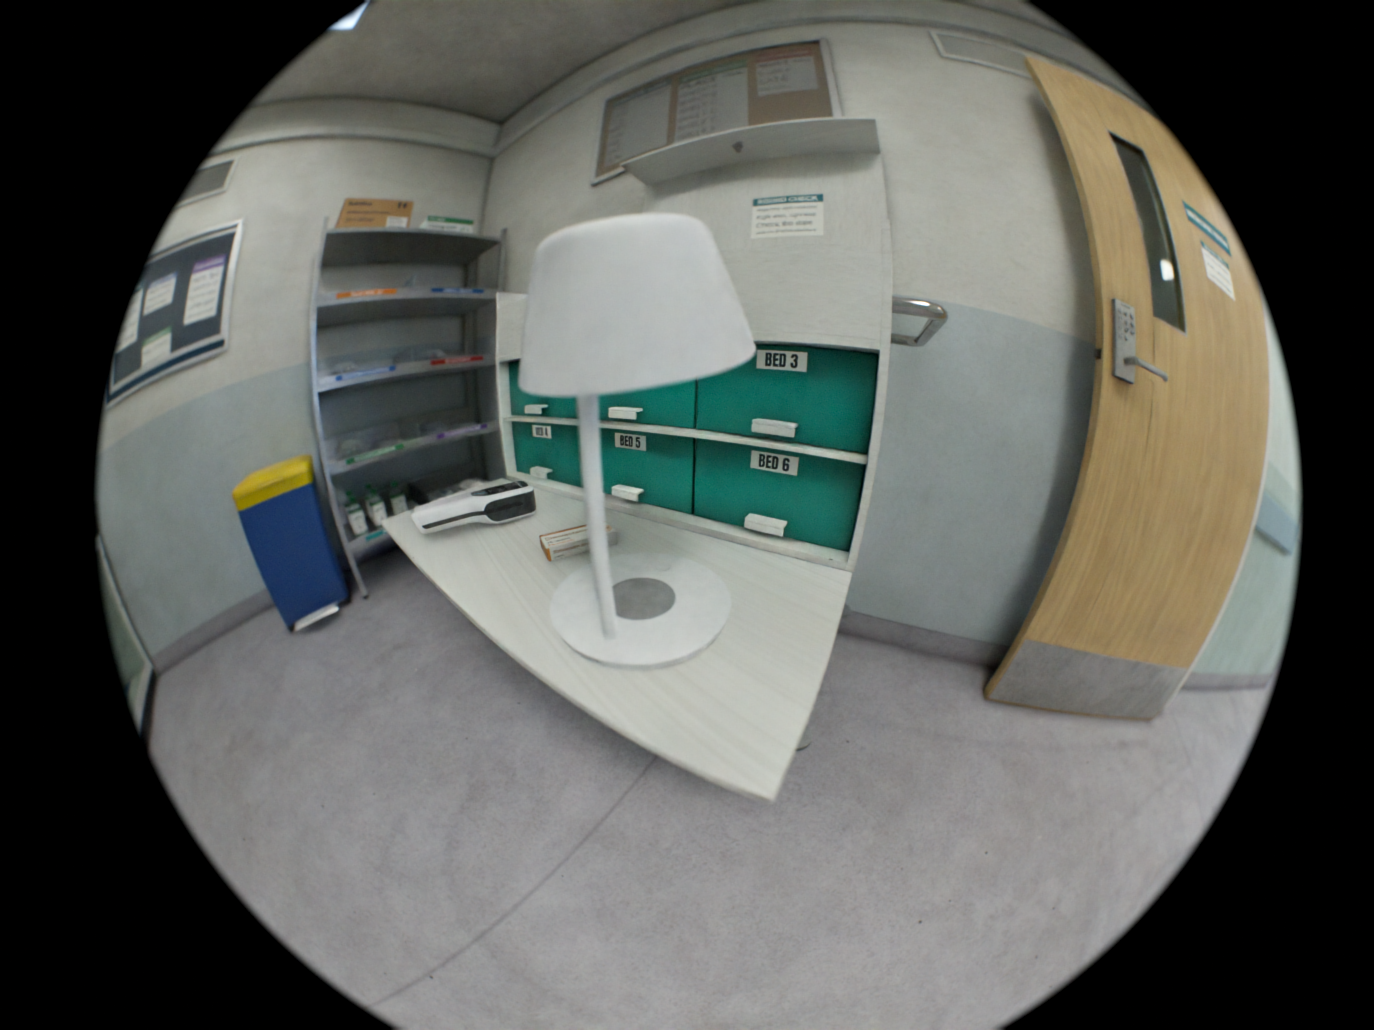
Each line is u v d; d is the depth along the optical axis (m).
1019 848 0.274
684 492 0.579
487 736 0.663
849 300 0.344
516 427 0.762
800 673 0.279
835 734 0.736
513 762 0.613
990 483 0.747
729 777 0.188
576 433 0.663
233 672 0.362
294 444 0.862
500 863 0.367
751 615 0.357
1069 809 0.280
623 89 0.733
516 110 0.972
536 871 0.374
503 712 0.746
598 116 0.853
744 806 0.569
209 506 0.428
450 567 0.404
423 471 1.580
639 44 0.588
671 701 0.251
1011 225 0.464
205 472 0.392
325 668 0.653
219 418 0.430
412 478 1.524
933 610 0.929
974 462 0.758
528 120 0.954
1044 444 0.629
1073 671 0.541
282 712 0.408
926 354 0.742
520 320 0.615
